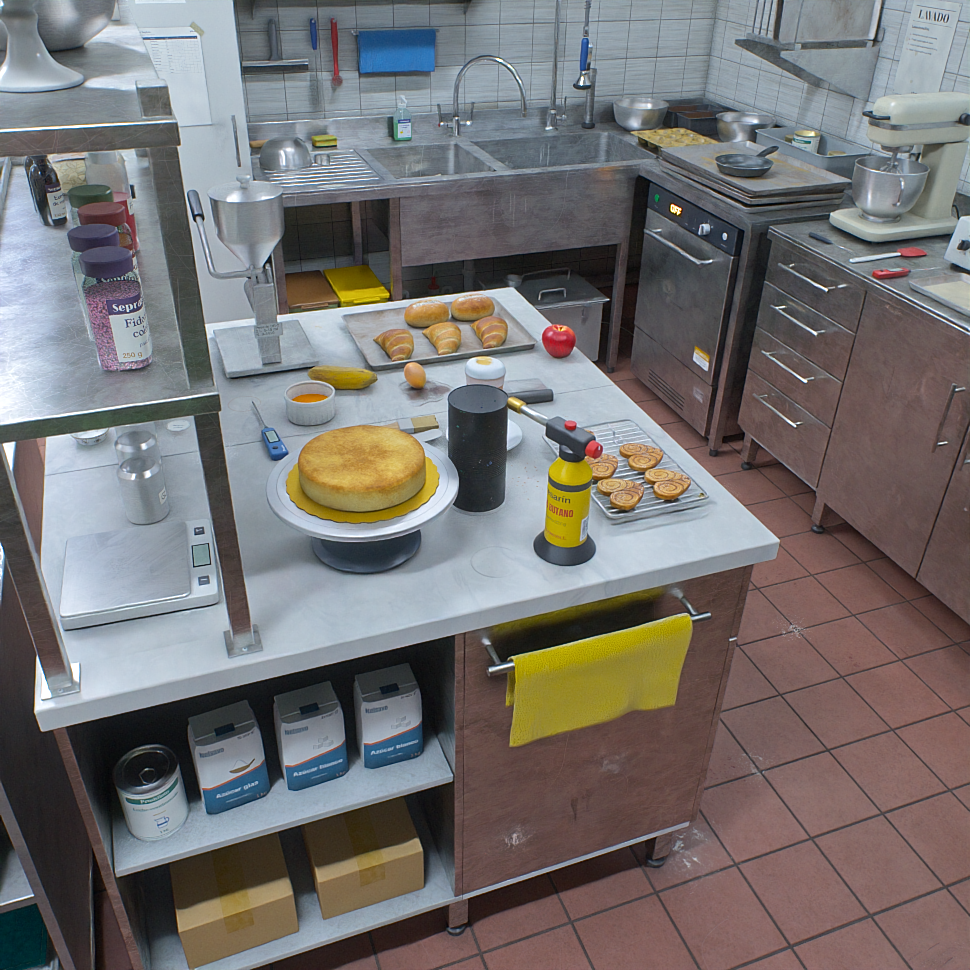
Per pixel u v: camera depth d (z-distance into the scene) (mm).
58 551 1487
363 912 1766
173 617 1361
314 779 1572
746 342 3377
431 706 1683
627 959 1870
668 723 1742
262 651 1305
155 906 1769
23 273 1380
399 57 3690
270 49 3547
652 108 4118
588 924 1931
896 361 2586
